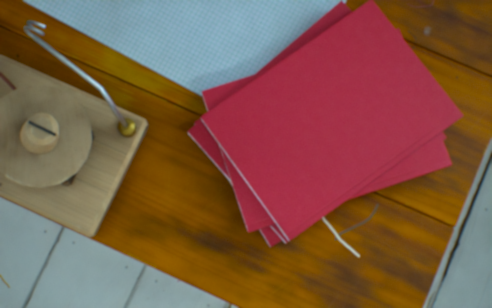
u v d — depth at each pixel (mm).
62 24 810
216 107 748
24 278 1491
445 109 747
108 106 772
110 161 761
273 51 803
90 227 749
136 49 804
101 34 807
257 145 741
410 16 810
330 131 743
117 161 761
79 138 716
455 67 799
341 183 734
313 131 743
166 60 801
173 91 795
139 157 782
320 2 813
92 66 803
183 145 785
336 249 764
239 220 770
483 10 811
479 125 787
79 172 759
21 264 1497
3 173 696
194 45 804
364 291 756
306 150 740
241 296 756
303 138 742
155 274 1492
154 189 776
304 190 733
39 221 1512
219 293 756
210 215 771
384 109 747
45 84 777
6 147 697
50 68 801
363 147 740
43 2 814
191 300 1483
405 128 744
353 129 744
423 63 800
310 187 733
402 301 754
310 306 754
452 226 770
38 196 755
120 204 773
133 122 756
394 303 754
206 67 800
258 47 804
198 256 763
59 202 754
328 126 744
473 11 811
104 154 763
